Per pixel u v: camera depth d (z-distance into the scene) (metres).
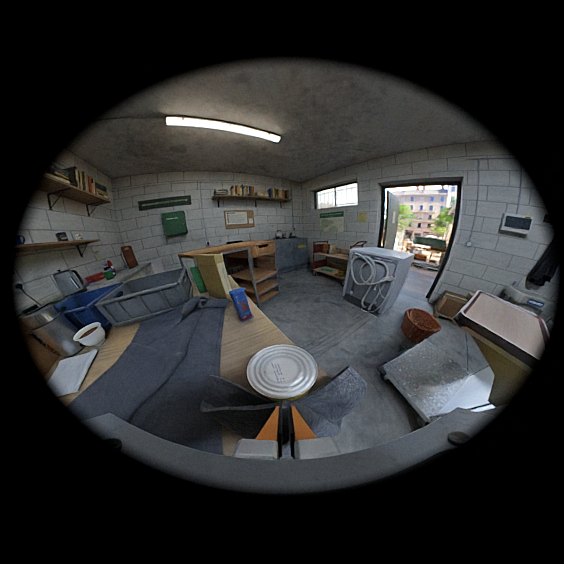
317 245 2.436
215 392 0.124
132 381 0.102
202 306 0.359
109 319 0.205
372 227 1.822
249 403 0.114
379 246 1.994
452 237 0.997
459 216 0.793
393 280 1.014
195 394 0.119
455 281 1.013
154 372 0.131
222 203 1.983
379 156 1.095
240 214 2.247
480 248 0.677
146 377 0.115
